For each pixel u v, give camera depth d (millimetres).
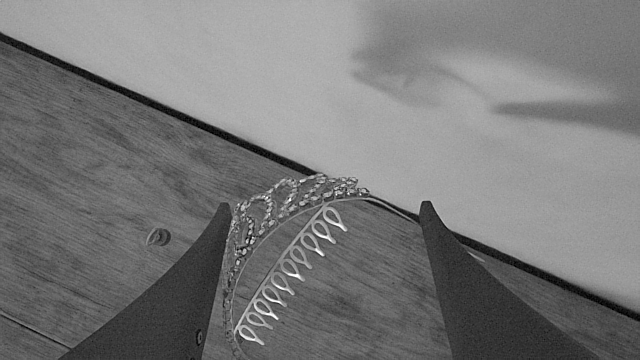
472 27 133
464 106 186
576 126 162
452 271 131
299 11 169
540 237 349
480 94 170
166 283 129
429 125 223
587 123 157
